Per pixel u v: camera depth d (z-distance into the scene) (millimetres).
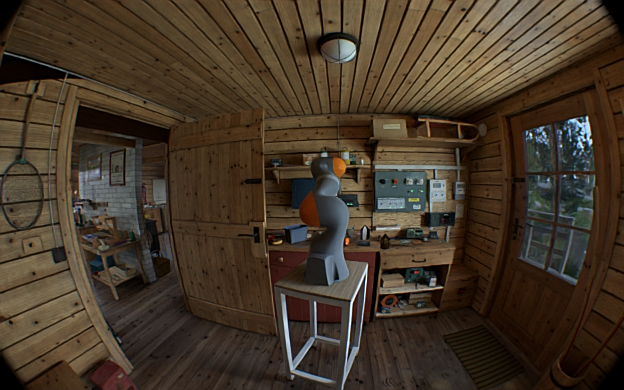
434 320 1452
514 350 717
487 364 724
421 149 1854
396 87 1275
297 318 1606
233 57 880
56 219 518
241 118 1346
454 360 901
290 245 1603
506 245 1213
